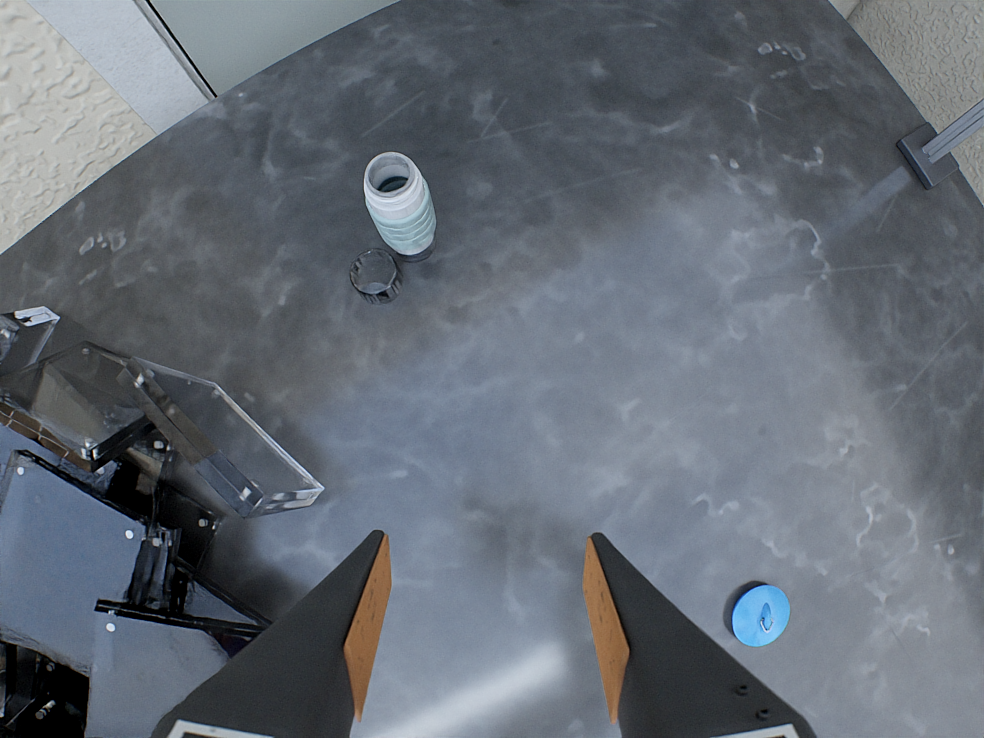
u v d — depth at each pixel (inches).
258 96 20.07
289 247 19.03
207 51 22.69
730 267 19.06
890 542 17.48
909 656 16.72
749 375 18.45
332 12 25.02
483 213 19.27
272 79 20.20
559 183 19.49
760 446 18.06
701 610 17.16
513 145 19.72
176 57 21.35
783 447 18.06
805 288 18.98
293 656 4.13
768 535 17.57
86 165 23.01
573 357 18.49
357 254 19.00
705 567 17.40
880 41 53.27
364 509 17.64
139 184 19.47
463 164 19.57
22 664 16.33
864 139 20.12
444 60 20.33
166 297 18.72
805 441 18.09
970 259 19.35
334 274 18.88
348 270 18.91
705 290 18.91
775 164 19.78
